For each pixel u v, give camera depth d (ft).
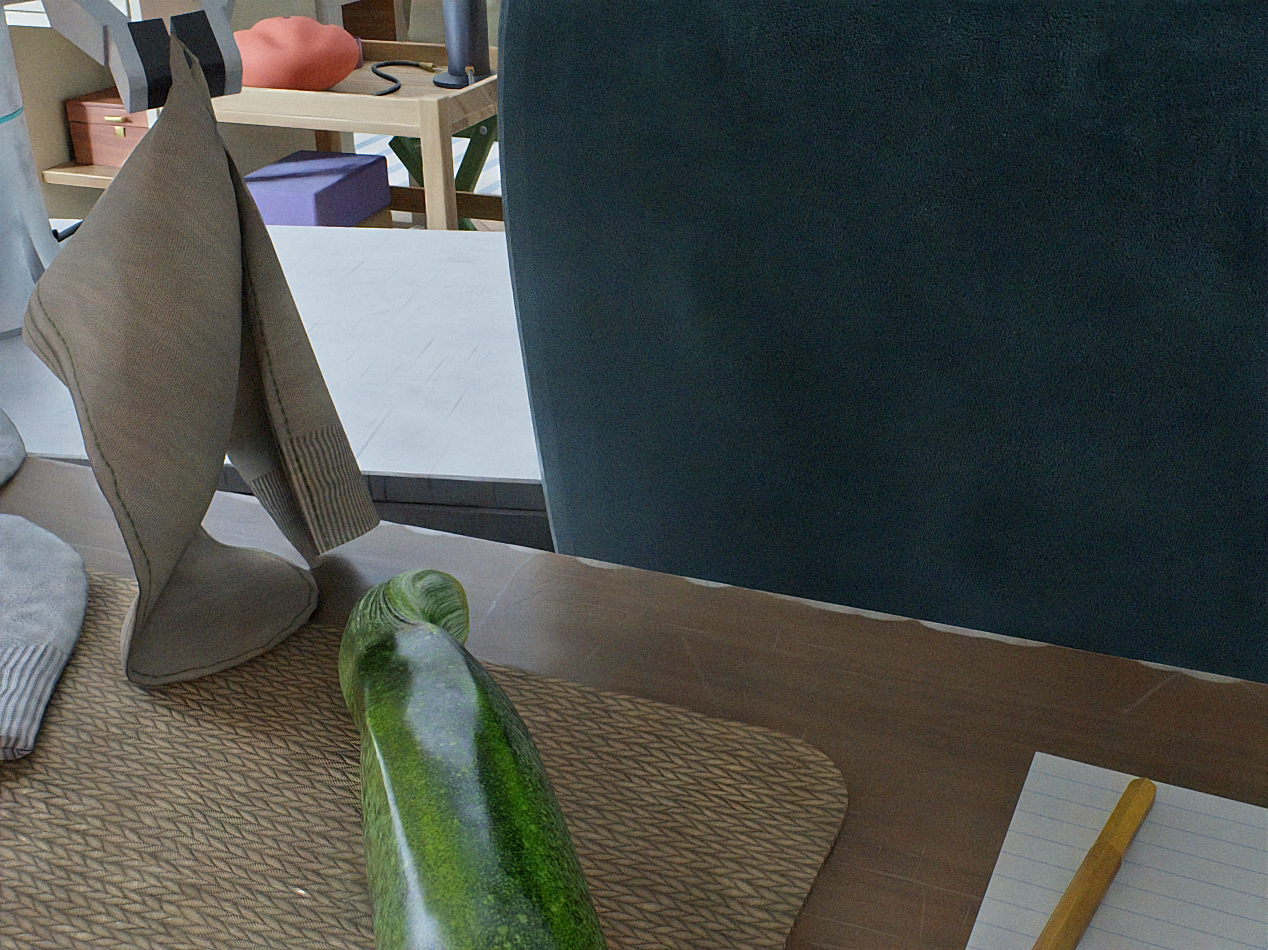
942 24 1.277
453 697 1.084
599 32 1.406
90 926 1.075
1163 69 1.227
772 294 1.458
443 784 0.974
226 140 7.209
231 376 1.336
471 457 2.368
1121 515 1.440
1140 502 1.426
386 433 2.458
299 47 6.371
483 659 1.405
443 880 0.885
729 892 1.096
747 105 1.370
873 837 1.165
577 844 1.148
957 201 1.344
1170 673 1.365
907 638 1.427
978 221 1.346
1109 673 1.367
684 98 1.393
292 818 1.182
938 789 1.217
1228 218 1.261
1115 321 1.346
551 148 1.494
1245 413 1.342
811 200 1.392
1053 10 1.240
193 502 1.311
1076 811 1.186
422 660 1.166
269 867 1.130
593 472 1.680
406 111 6.059
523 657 1.407
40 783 1.228
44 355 1.342
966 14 1.267
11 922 1.080
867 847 1.154
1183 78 1.224
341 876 1.119
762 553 1.618
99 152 7.220
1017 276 1.359
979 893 1.105
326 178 6.749
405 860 0.916
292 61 6.347
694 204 1.441
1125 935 1.061
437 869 0.896
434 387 2.637
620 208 1.483
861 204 1.376
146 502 1.274
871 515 1.543
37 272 2.987
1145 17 1.217
